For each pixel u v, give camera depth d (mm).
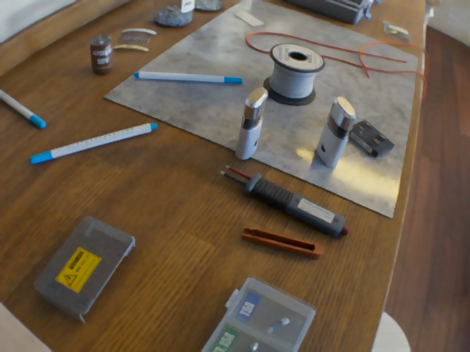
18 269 281
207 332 274
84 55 510
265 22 648
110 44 456
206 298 293
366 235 355
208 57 535
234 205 360
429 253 1482
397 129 479
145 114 433
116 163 376
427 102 2323
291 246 327
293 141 431
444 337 1219
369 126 450
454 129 2161
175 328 272
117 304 278
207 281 303
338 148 389
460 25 3253
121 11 624
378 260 337
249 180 375
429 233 1557
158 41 556
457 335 1225
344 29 682
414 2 948
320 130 452
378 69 582
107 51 458
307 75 459
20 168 354
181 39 568
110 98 444
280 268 320
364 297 309
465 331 1238
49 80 461
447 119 2225
